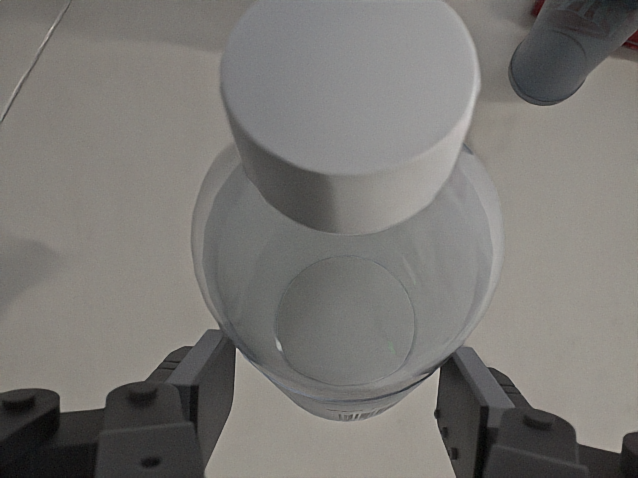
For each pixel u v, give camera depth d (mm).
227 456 304
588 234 290
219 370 118
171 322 313
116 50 329
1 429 78
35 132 331
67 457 84
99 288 319
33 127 332
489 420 100
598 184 291
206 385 106
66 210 325
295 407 301
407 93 61
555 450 83
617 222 289
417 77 62
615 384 283
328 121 60
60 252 324
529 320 290
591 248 289
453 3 307
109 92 328
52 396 90
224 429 305
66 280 322
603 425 282
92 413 95
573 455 82
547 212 293
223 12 323
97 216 323
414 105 60
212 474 304
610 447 281
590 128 294
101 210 323
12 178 331
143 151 322
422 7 66
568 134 295
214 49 322
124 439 69
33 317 323
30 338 322
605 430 282
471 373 115
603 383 284
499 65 302
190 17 325
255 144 60
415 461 292
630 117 292
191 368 108
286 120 60
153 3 329
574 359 286
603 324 286
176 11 327
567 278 290
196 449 67
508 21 303
